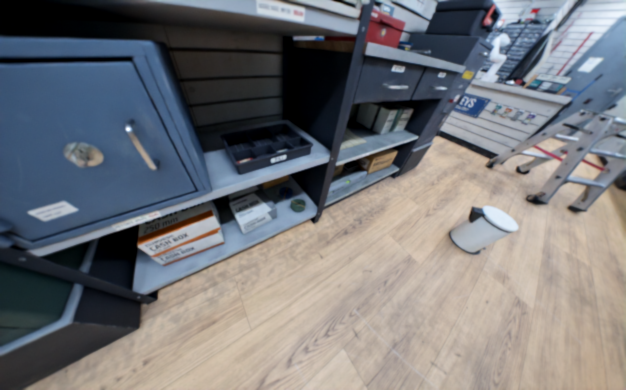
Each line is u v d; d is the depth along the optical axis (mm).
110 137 254
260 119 861
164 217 584
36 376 397
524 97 1552
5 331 282
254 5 254
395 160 1342
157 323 566
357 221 1028
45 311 320
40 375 404
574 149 1116
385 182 1360
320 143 766
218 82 648
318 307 663
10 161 204
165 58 313
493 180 1556
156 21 380
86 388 427
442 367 534
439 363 542
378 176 1214
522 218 1161
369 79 519
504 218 765
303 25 328
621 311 693
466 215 1139
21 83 173
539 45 2578
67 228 296
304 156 633
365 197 1201
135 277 584
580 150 1102
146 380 457
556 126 1235
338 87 559
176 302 624
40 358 364
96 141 247
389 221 1046
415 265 829
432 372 523
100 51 194
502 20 3169
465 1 744
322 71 597
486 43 811
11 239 250
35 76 176
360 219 1042
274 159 555
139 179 321
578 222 1177
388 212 1105
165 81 252
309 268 787
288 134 747
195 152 356
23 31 339
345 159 774
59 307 347
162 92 259
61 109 205
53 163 232
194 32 513
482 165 1790
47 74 181
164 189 365
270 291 695
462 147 2147
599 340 603
